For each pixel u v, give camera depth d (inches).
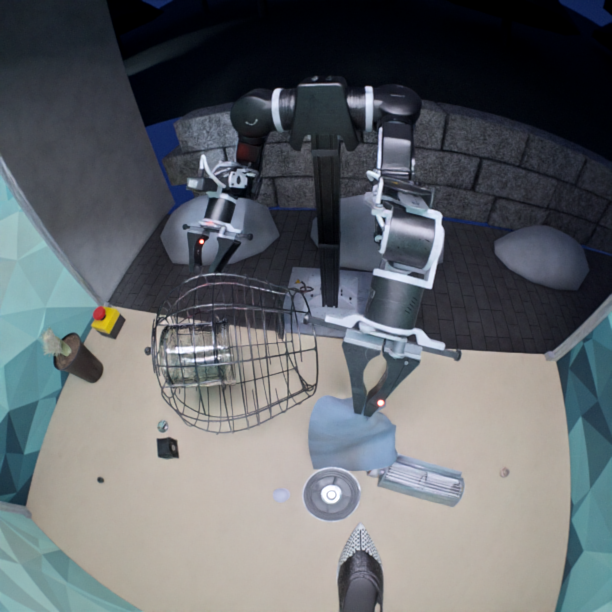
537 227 61.27
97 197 62.15
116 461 17.18
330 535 13.75
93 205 61.27
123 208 73.98
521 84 66.00
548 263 56.54
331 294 37.77
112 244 71.74
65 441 17.88
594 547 5.56
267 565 12.56
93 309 26.33
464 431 16.85
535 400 16.87
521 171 58.63
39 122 35.41
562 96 62.89
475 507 13.15
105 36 41.44
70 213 53.57
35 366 18.06
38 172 40.26
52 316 20.43
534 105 61.18
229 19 123.78
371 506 14.72
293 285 43.99
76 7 26.06
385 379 10.86
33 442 16.28
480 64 71.73
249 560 12.81
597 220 58.59
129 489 15.77
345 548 12.55
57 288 20.92
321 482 12.49
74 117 45.34
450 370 20.02
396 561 11.91
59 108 39.48
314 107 17.80
